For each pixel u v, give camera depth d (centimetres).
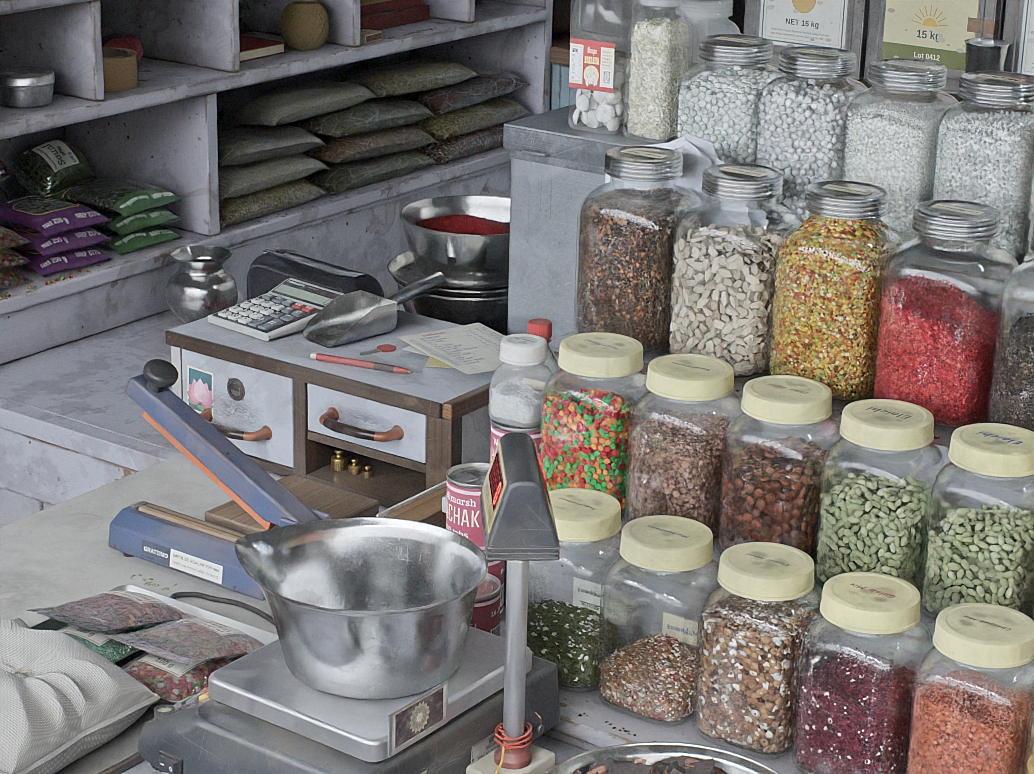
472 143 387.0
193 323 272.2
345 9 350.3
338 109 358.0
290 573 193.8
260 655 191.4
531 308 269.5
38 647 197.9
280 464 265.4
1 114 296.7
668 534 198.1
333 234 358.0
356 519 197.1
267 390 262.6
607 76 255.8
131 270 318.3
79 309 312.5
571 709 202.3
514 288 270.3
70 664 194.6
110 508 250.8
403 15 372.3
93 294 314.3
